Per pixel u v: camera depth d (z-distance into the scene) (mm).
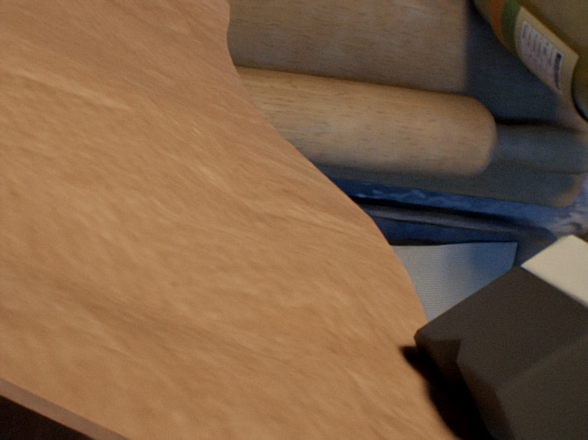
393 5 793
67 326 87
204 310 105
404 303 123
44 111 126
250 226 128
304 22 780
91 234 106
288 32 780
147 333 92
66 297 92
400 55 812
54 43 156
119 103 136
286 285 112
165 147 132
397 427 98
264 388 91
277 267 114
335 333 108
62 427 187
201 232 115
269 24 773
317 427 90
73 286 95
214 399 86
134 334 91
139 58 187
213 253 113
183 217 119
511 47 769
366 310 116
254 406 88
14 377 79
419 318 122
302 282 113
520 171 886
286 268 115
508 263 948
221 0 286
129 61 181
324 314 110
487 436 111
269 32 776
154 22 222
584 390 99
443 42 817
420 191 900
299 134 758
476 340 104
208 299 106
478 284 935
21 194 105
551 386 98
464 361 103
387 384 105
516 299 107
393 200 896
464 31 817
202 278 109
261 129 179
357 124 770
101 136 126
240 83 215
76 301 92
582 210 955
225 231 119
